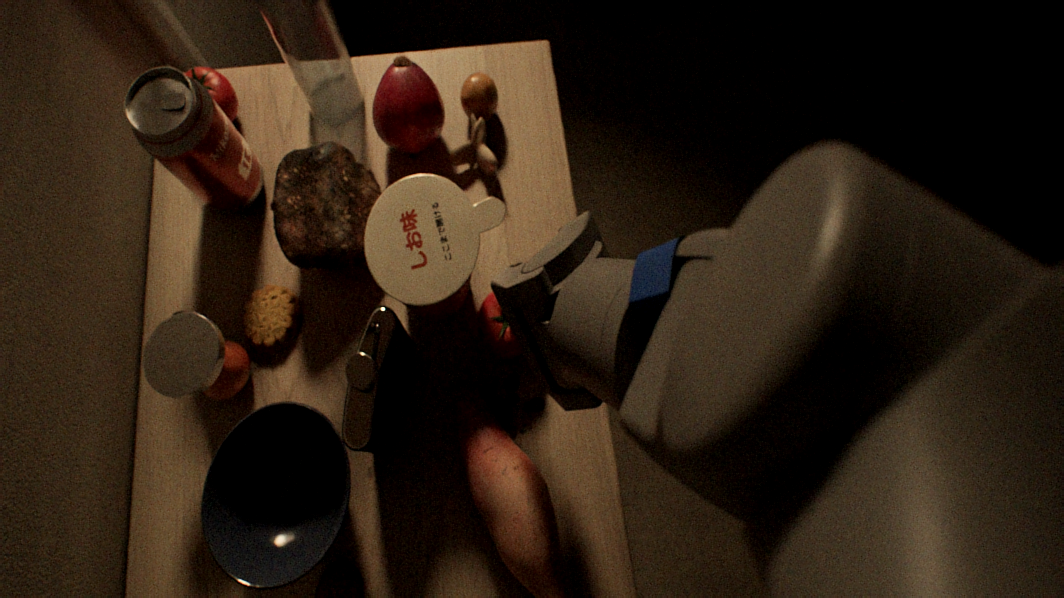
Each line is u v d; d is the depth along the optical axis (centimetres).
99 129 42.7
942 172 145.7
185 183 42.5
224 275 47.1
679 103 143.7
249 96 52.1
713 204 136.1
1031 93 156.8
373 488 43.5
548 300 27.6
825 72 151.4
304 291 47.4
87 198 40.6
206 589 40.4
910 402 6.4
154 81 38.6
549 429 46.1
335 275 48.0
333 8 137.0
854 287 6.8
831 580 6.2
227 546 36.7
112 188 43.6
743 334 8.1
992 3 165.3
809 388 7.0
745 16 154.2
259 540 39.1
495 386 46.7
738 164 140.2
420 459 44.4
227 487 38.3
